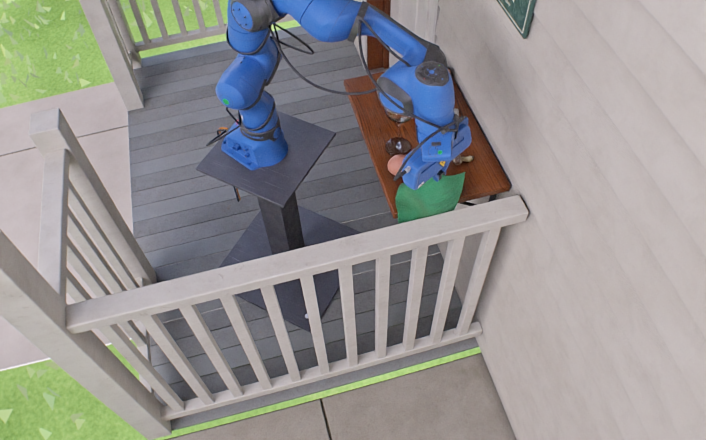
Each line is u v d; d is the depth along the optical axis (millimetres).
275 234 2264
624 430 1280
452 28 1765
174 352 1631
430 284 2426
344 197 2686
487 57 1578
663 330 1059
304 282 1522
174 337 2296
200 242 2552
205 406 2008
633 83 996
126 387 1698
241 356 2250
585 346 1389
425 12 2380
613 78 1046
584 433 1493
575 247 1342
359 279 2442
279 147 1873
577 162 1242
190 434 2077
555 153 1321
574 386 1506
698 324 954
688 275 960
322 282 2421
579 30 1116
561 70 1219
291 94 3076
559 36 1186
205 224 2606
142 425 1928
